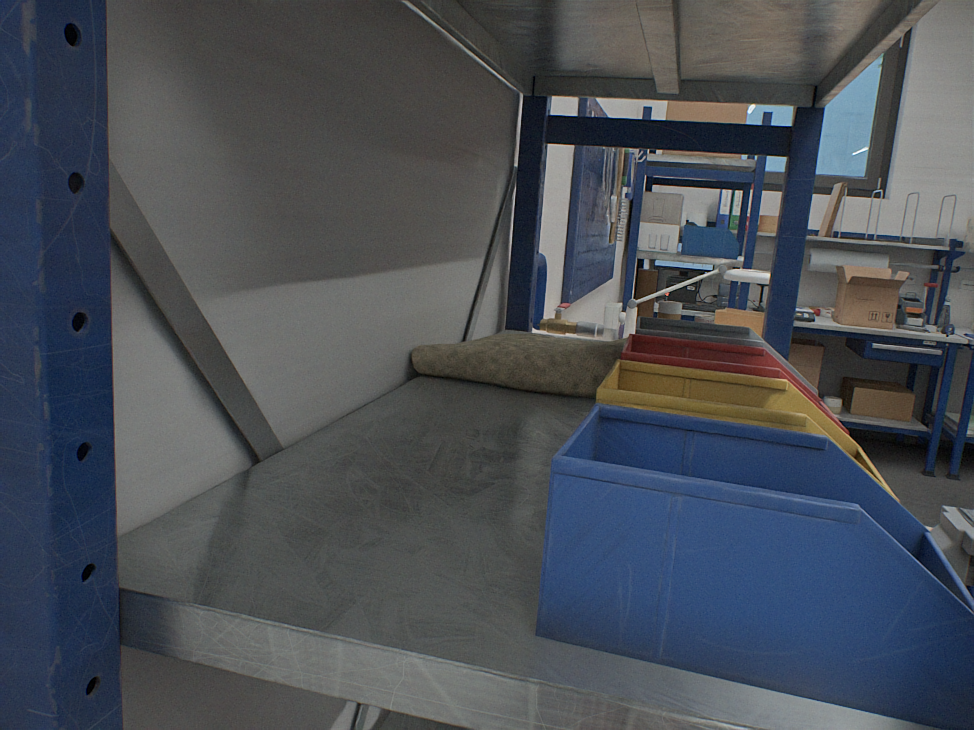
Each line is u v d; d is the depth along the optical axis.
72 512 0.282
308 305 0.539
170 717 0.434
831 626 0.266
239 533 0.373
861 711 0.268
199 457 0.433
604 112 1.861
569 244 1.632
